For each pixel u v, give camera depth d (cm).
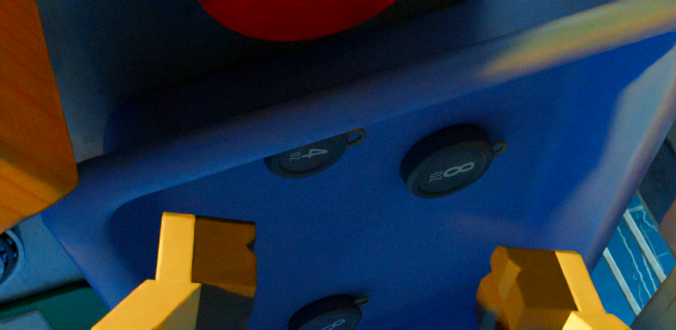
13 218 19.8
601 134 41.7
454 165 41.6
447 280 57.9
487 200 49.3
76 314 42.7
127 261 31.5
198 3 28.4
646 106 37.4
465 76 28.9
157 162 26.9
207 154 27.3
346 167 40.2
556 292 14.2
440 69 28.6
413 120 38.9
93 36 27.9
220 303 12.7
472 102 39.4
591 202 46.0
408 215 47.1
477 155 41.6
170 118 29.9
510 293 14.4
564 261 14.9
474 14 32.5
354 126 28.9
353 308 53.1
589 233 48.0
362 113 28.5
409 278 55.1
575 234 49.5
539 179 48.8
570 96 41.6
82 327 44.1
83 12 26.9
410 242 50.3
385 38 31.9
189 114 29.9
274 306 50.9
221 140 27.3
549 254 14.9
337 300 52.6
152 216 36.4
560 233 51.2
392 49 31.5
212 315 12.8
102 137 32.4
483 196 48.6
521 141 44.6
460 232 51.8
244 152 27.8
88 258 29.8
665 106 36.6
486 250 55.9
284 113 27.7
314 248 46.3
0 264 33.5
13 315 40.5
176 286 12.1
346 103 28.1
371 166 41.0
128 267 31.8
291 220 42.6
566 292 14.2
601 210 45.5
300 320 52.4
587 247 49.2
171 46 29.6
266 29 27.8
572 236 50.0
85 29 27.5
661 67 35.1
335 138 35.9
